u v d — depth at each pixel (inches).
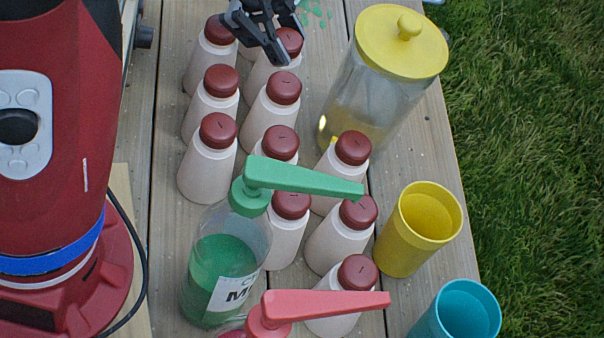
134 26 33.72
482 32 91.84
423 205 32.79
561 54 92.59
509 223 75.48
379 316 32.41
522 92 87.76
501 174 77.34
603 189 82.72
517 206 76.96
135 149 33.90
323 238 31.35
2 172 20.19
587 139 85.23
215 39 33.31
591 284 73.05
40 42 16.92
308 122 37.24
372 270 28.52
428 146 38.37
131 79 35.97
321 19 41.45
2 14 15.72
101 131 22.20
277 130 30.97
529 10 97.19
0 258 23.27
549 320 71.13
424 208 32.91
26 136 18.83
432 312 28.71
